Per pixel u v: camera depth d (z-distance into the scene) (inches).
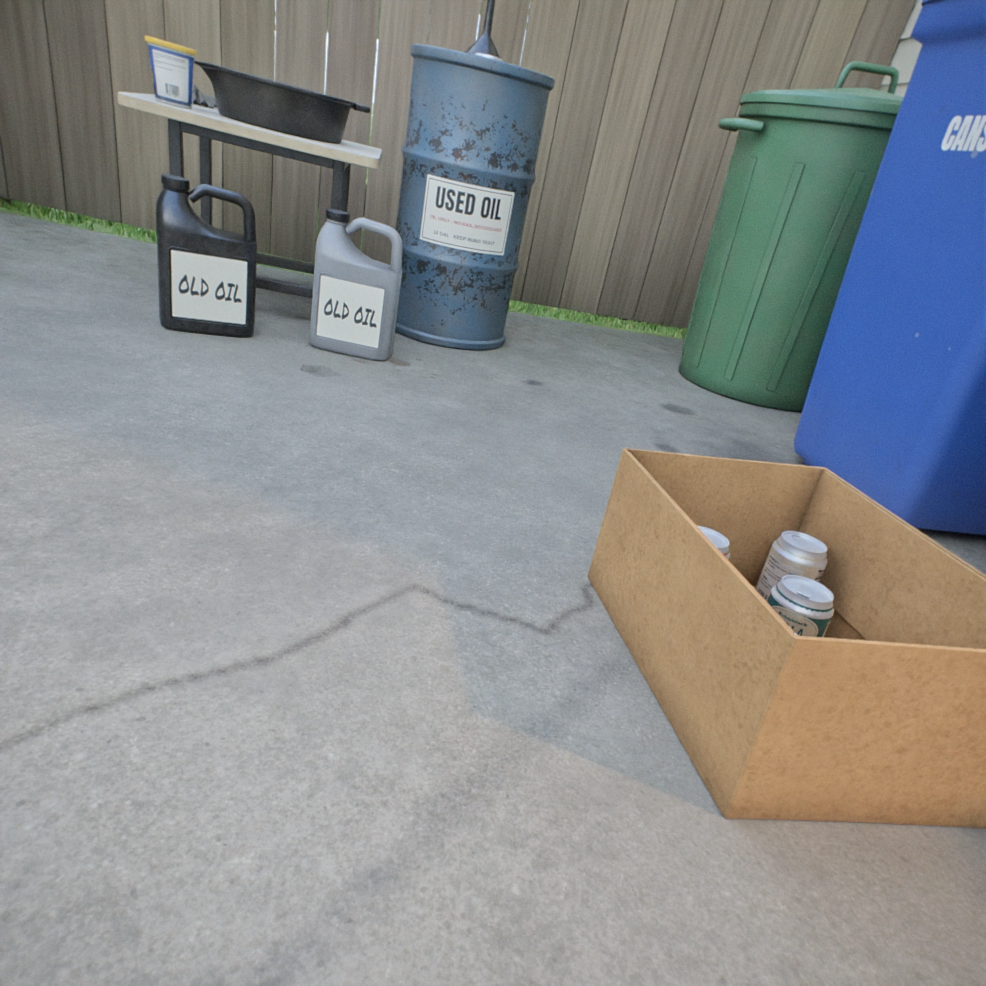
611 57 95.95
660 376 87.60
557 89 96.61
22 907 21.60
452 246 77.30
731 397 83.73
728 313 81.71
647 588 35.12
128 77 91.76
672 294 109.06
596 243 104.80
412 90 76.06
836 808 29.25
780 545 39.48
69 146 94.01
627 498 37.93
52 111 92.52
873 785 29.05
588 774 28.93
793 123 73.69
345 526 42.22
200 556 37.11
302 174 97.32
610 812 27.56
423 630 34.89
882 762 28.59
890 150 58.68
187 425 50.49
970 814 30.64
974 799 30.30
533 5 92.88
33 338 59.30
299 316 80.82
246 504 42.45
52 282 73.22
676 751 31.04
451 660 33.32
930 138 55.13
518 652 34.75
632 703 33.13
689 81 98.10
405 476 49.69
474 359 79.27
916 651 26.46
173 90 69.24
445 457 53.89
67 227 94.55
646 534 35.63
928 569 35.04
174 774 25.75
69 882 22.29
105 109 92.81
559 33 94.29
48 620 31.42
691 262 107.46
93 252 86.58
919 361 54.35
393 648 33.32
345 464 49.62
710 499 41.37
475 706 30.99
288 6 90.43
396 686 31.18
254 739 27.51
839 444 61.80
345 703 29.82
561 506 50.07
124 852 23.21
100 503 39.91
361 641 33.36
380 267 69.45
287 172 97.07
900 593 36.36
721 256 82.01
